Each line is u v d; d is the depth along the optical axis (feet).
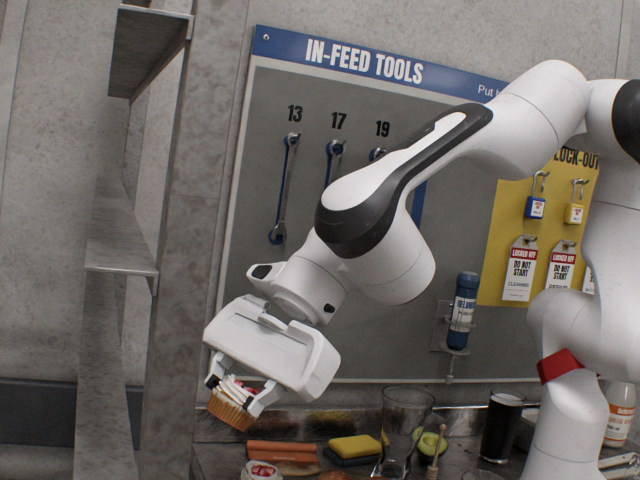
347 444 3.696
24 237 3.201
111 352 1.768
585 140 2.796
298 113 3.542
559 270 4.323
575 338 2.919
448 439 4.217
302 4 3.492
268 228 3.599
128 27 1.055
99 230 1.330
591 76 4.262
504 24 3.951
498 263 4.171
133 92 2.554
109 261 1.018
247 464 3.139
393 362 4.026
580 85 2.571
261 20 3.432
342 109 3.626
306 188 3.634
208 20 0.946
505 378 4.367
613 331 2.733
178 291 1.004
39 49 3.062
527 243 4.189
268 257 3.627
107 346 1.814
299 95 3.527
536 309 3.211
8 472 3.358
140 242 1.256
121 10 0.913
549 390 3.037
